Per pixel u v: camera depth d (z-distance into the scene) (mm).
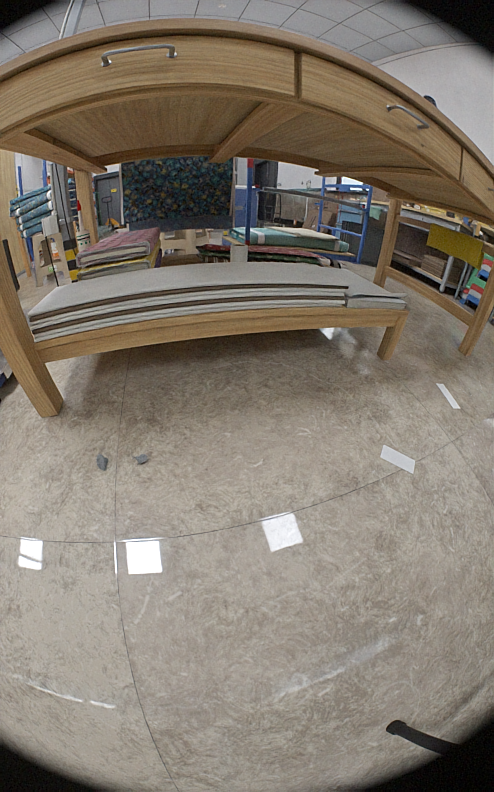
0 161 1089
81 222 562
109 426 503
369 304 570
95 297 415
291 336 811
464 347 807
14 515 311
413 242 2291
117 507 366
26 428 477
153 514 364
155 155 671
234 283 465
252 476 426
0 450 417
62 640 167
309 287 507
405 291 1485
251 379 633
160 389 599
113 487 395
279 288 498
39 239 1315
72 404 549
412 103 153
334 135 346
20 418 499
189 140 479
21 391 579
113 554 302
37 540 289
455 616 161
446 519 316
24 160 3315
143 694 128
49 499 355
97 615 218
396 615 207
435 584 226
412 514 341
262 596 267
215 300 482
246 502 388
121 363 681
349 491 395
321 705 110
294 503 384
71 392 582
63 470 408
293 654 191
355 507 369
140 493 391
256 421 527
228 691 146
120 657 172
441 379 659
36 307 407
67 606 216
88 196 701
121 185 779
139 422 516
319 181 3717
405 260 1948
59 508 346
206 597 265
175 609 247
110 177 5804
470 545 257
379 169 496
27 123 124
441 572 239
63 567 266
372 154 401
